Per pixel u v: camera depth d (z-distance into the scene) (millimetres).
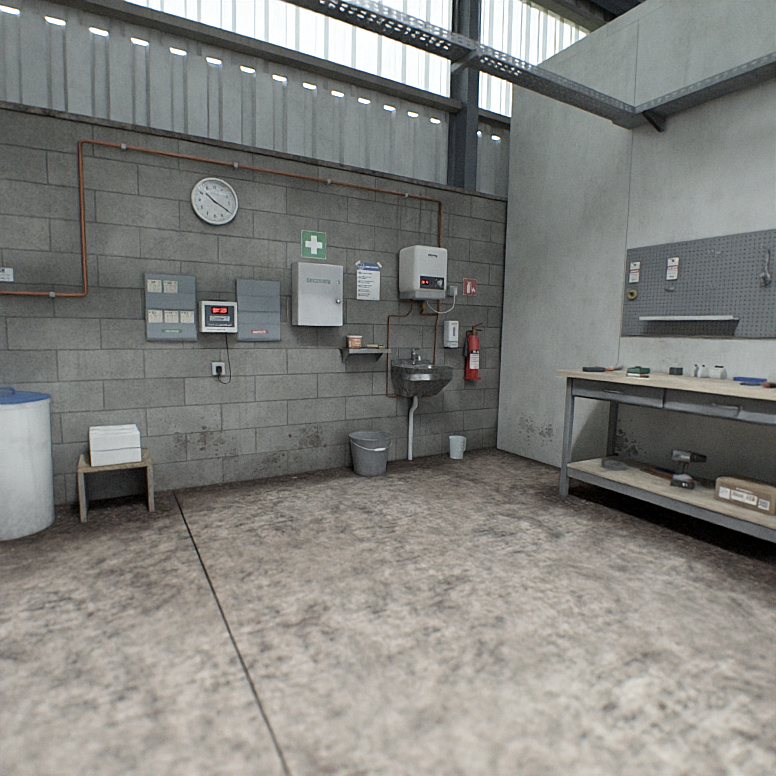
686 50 3096
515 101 4426
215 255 3398
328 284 3682
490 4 4691
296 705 1475
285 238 3629
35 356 2942
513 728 1399
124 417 3228
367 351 3868
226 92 3579
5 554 2393
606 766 1270
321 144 3986
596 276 3786
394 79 4242
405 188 4083
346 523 2904
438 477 3856
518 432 4600
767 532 2341
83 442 3124
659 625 1910
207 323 3303
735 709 1466
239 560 2409
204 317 3292
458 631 1865
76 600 2010
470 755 1305
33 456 2615
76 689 1508
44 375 2976
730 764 1270
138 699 1477
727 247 2940
